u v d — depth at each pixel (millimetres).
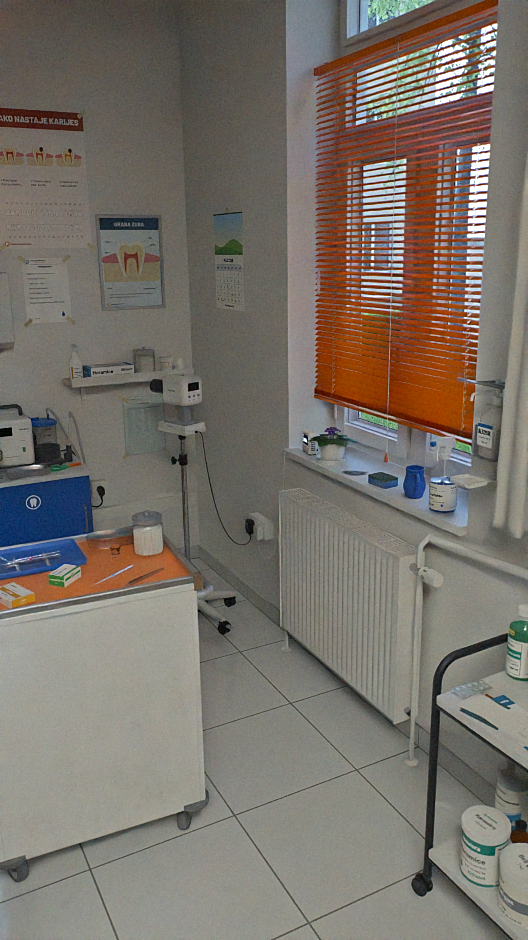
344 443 2938
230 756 2661
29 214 3548
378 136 2776
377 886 2112
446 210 2393
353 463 3011
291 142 2944
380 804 2422
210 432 4000
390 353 2739
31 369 3715
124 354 3911
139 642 2033
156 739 2128
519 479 1883
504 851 1841
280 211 3050
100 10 3486
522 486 1883
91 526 3584
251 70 3099
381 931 1973
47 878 2153
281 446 3319
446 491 2402
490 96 2310
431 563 2503
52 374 3767
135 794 2143
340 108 2990
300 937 1958
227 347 3669
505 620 2232
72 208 3629
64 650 1952
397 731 2786
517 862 1807
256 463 3563
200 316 3906
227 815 2384
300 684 3095
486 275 2110
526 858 1819
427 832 2015
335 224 2943
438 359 2525
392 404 2797
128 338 3902
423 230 2661
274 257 3144
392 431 3035
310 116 2956
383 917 2014
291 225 3026
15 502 3393
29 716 1957
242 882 2131
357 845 2257
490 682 1949
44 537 3492
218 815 2384
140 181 3746
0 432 3436
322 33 2900
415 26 2556
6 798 1986
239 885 2121
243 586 3870
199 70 3522
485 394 2177
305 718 2872
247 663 3257
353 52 2869
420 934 1962
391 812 2387
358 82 2960
